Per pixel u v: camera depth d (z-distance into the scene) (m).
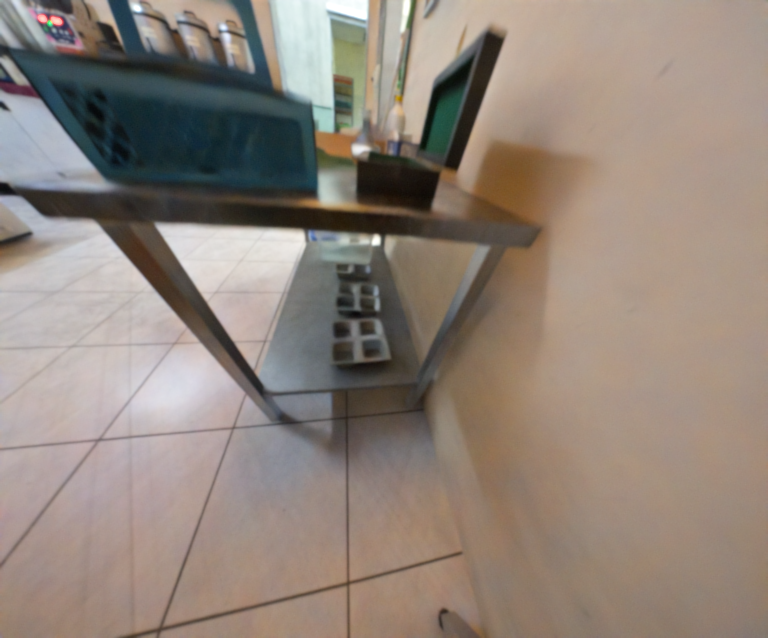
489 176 0.415
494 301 0.412
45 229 1.474
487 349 0.435
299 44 2.665
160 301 1.072
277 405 0.691
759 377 0.137
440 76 0.327
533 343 0.323
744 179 0.141
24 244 1.301
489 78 0.216
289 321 0.789
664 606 0.180
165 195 0.192
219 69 0.226
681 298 0.172
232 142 0.272
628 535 0.207
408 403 0.779
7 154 1.632
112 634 0.382
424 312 0.803
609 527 0.223
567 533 0.268
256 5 1.720
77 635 0.376
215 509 0.533
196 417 0.690
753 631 0.138
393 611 0.449
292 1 2.417
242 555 0.481
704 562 0.159
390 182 0.287
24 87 1.399
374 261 1.249
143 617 0.400
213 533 0.500
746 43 0.137
